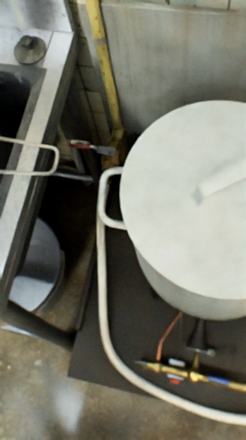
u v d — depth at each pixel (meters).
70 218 1.579
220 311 0.877
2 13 0.901
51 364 1.382
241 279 0.737
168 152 0.846
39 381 1.366
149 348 1.133
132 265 1.227
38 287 1.483
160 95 1.041
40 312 1.370
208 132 0.854
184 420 1.279
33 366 1.386
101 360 1.134
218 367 1.097
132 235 0.793
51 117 0.843
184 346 1.126
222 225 0.771
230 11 0.785
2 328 1.313
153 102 1.072
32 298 1.470
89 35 0.910
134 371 1.115
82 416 1.312
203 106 0.887
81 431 1.296
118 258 1.240
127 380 1.108
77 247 1.531
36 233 1.465
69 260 1.515
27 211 0.786
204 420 1.273
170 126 0.874
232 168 0.775
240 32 0.814
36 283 1.489
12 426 1.322
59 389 1.350
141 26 0.855
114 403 1.317
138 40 0.891
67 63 0.893
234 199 0.786
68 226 1.567
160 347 1.052
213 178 0.771
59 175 1.504
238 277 0.738
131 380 1.093
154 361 1.033
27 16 0.893
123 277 1.216
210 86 0.971
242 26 0.800
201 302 0.830
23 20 0.904
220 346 1.117
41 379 1.367
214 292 0.736
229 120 0.862
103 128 1.310
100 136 1.359
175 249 0.768
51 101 0.843
